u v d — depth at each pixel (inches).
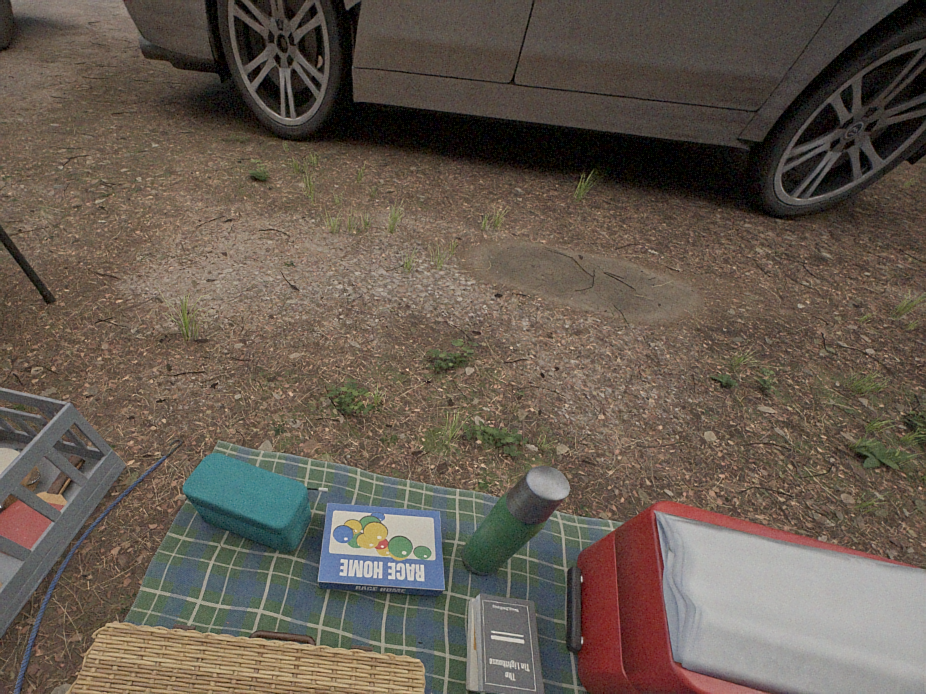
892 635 18.85
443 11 59.52
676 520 22.18
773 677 17.94
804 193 70.55
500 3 57.82
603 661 23.70
